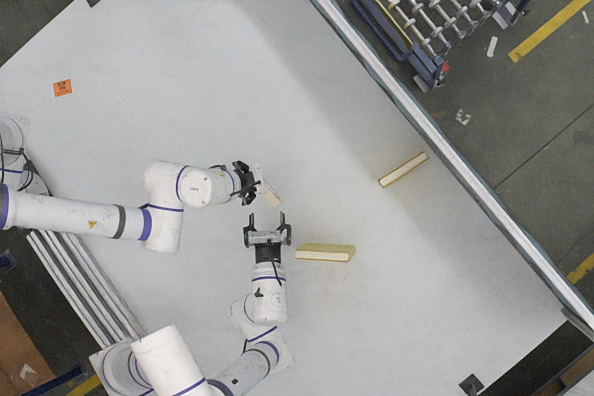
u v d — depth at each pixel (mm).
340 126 2272
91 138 2257
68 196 2215
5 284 2960
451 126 3139
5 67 2305
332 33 2334
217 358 2112
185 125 2269
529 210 3062
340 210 2216
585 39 3222
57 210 1577
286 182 2234
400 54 3205
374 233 2202
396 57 2746
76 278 2120
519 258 2186
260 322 1866
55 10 3243
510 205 3067
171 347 1398
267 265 1935
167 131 2264
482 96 3167
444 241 2197
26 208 1515
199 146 2255
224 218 2208
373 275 2174
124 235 1716
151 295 2151
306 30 2336
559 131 3135
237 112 2279
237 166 2017
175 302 2148
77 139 2255
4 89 2288
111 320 2092
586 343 2937
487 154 3113
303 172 2241
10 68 2304
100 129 2263
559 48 3213
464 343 2129
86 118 2271
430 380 2104
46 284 2968
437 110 3153
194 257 2180
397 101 2084
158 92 2291
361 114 2280
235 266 2176
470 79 3182
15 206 1487
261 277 1913
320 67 2311
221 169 1880
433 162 2249
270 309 1861
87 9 2349
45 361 2668
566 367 2696
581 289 2989
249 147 2256
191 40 2328
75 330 2926
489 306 2154
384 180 2009
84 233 1641
